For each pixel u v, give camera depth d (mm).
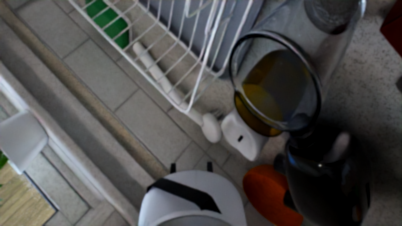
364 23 351
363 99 403
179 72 642
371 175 415
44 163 672
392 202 465
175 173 230
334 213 411
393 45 292
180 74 643
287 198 496
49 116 597
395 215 475
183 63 615
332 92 428
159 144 655
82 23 741
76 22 738
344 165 388
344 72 400
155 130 667
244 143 502
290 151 432
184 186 205
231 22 474
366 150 414
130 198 595
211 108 637
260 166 568
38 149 611
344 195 393
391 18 288
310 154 413
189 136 678
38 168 665
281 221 606
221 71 501
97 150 619
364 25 352
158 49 646
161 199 211
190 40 560
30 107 598
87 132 630
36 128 599
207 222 174
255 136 473
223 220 180
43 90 647
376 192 474
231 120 494
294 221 583
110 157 619
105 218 570
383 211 486
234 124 494
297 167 423
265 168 556
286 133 532
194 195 191
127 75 708
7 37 680
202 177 223
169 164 642
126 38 668
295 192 445
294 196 454
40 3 738
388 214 483
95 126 639
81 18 746
